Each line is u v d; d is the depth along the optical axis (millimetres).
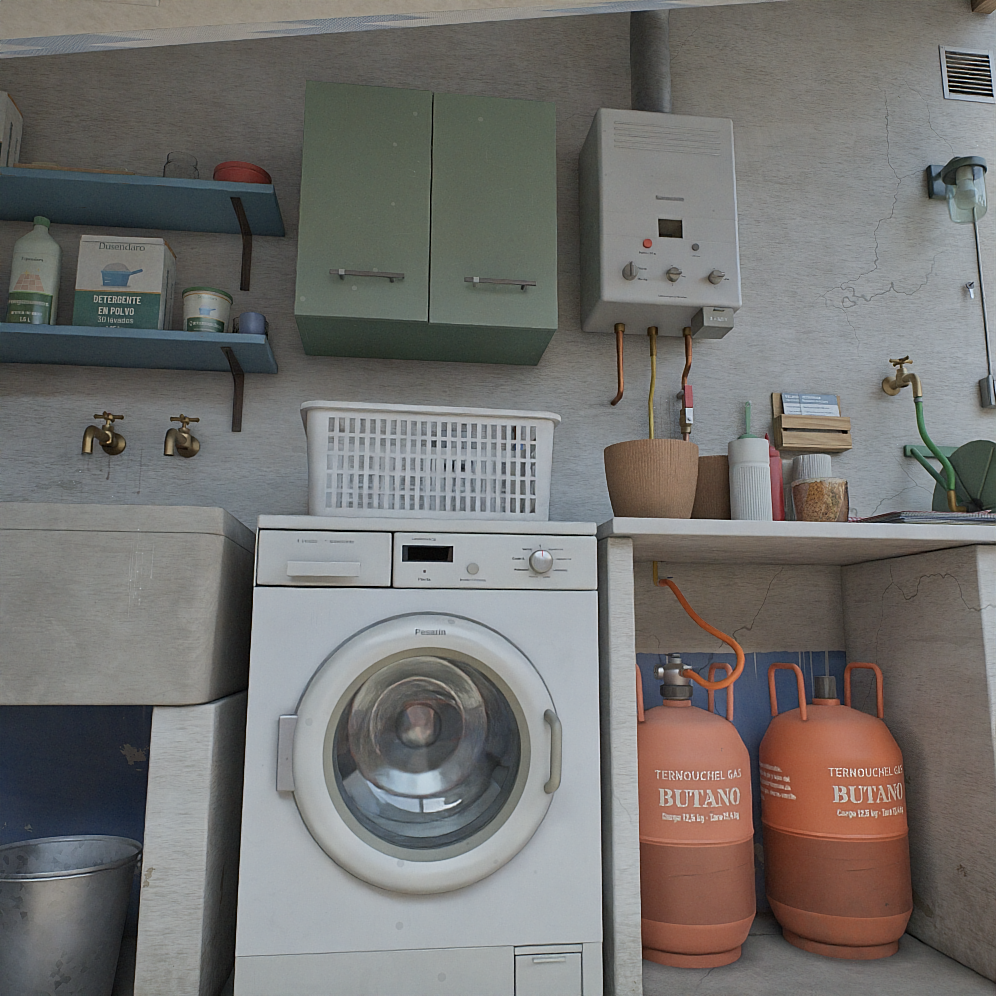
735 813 1702
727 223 2052
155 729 1386
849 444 2181
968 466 2055
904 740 1878
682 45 2377
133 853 1573
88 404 1999
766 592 2137
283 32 279
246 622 1741
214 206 1976
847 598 2129
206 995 1392
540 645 1481
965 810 1673
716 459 1764
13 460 1955
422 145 1917
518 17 273
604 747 1552
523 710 1419
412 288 1856
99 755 1873
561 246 2224
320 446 1550
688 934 1644
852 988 1559
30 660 1360
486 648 1421
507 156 1940
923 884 1797
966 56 2503
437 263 1874
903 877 1730
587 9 268
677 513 1629
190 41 284
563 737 1459
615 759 1504
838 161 2378
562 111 2292
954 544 1689
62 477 1963
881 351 2294
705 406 2200
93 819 1850
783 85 2398
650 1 263
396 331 1922
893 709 1923
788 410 2205
